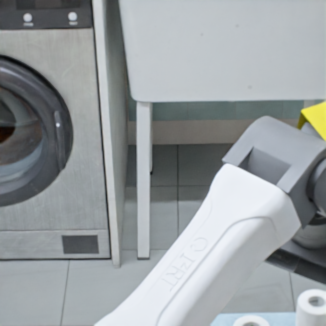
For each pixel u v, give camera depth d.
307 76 2.336
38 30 2.287
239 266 0.749
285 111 3.088
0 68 2.303
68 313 2.536
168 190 2.967
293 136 0.771
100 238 2.652
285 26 2.251
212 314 0.747
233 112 3.093
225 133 3.148
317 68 2.322
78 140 2.465
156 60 2.313
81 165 2.509
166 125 3.133
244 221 0.740
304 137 0.770
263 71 2.329
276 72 2.330
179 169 3.056
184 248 0.742
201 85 2.357
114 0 2.632
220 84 2.354
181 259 0.737
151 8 2.225
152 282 0.736
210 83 2.353
